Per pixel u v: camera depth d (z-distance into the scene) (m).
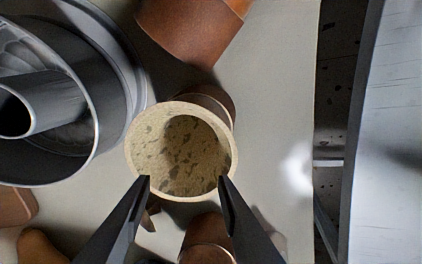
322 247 1.505
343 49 1.057
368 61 0.407
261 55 0.267
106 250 0.062
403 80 0.406
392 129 0.438
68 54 0.229
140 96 0.304
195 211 0.373
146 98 0.305
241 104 0.293
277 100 0.285
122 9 0.270
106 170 0.363
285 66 0.269
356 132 0.457
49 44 0.220
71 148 0.336
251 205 0.353
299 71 0.269
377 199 0.497
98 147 0.261
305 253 0.373
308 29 0.252
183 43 0.188
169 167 0.218
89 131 0.325
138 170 0.199
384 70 0.403
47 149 0.337
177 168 0.221
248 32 0.260
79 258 0.059
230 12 0.184
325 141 1.232
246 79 0.280
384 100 0.421
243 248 0.071
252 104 0.291
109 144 0.294
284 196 0.339
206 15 0.179
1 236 0.441
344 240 0.576
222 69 0.279
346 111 1.159
